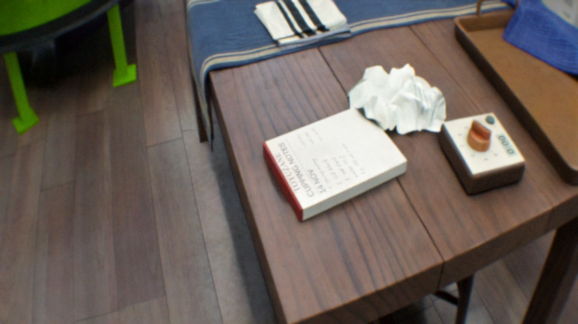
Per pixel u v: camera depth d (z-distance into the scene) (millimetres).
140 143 1899
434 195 560
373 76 709
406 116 640
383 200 559
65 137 1946
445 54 767
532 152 603
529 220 527
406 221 536
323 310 466
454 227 526
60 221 1630
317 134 617
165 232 1592
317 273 495
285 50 778
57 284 1447
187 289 1441
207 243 1558
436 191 564
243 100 695
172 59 2305
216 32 822
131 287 1446
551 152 579
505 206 542
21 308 1379
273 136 640
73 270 1489
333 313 472
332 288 482
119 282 1458
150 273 1482
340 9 870
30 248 1545
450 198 556
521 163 551
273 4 870
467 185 550
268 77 731
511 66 733
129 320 1366
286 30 803
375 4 883
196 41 819
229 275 1473
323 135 615
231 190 1713
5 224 1619
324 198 544
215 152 1848
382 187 573
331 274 494
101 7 2001
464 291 1126
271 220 545
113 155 1857
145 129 1956
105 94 2140
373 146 598
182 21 2561
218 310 1390
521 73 720
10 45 1852
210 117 1845
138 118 2007
